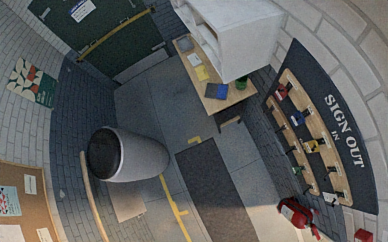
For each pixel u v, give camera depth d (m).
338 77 0.252
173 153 1.765
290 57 0.411
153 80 2.229
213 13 0.374
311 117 0.406
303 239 0.985
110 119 1.963
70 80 1.318
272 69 0.591
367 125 0.185
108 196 1.208
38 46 0.790
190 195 1.538
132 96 2.219
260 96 0.876
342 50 0.201
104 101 1.977
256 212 1.311
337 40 0.202
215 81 0.938
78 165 1.036
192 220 1.423
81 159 1.087
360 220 0.169
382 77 0.111
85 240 0.600
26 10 0.426
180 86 2.076
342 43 0.191
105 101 2.005
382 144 0.134
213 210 1.422
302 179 0.635
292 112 0.554
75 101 1.330
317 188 0.472
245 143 1.626
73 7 0.857
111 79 2.117
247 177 1.486
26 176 0.418
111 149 0.900
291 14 0.307
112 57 1.769
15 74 0.487
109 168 0.853
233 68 0.520
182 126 1.862
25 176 0.409
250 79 0.916
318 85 0.334
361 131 0.210
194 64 1.019
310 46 0.307
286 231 1.112
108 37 1.465
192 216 1.442
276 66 0.545
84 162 1.074
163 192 1.613
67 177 0.836
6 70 0.373
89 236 0.666
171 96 2.051
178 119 1.907
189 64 1.032
